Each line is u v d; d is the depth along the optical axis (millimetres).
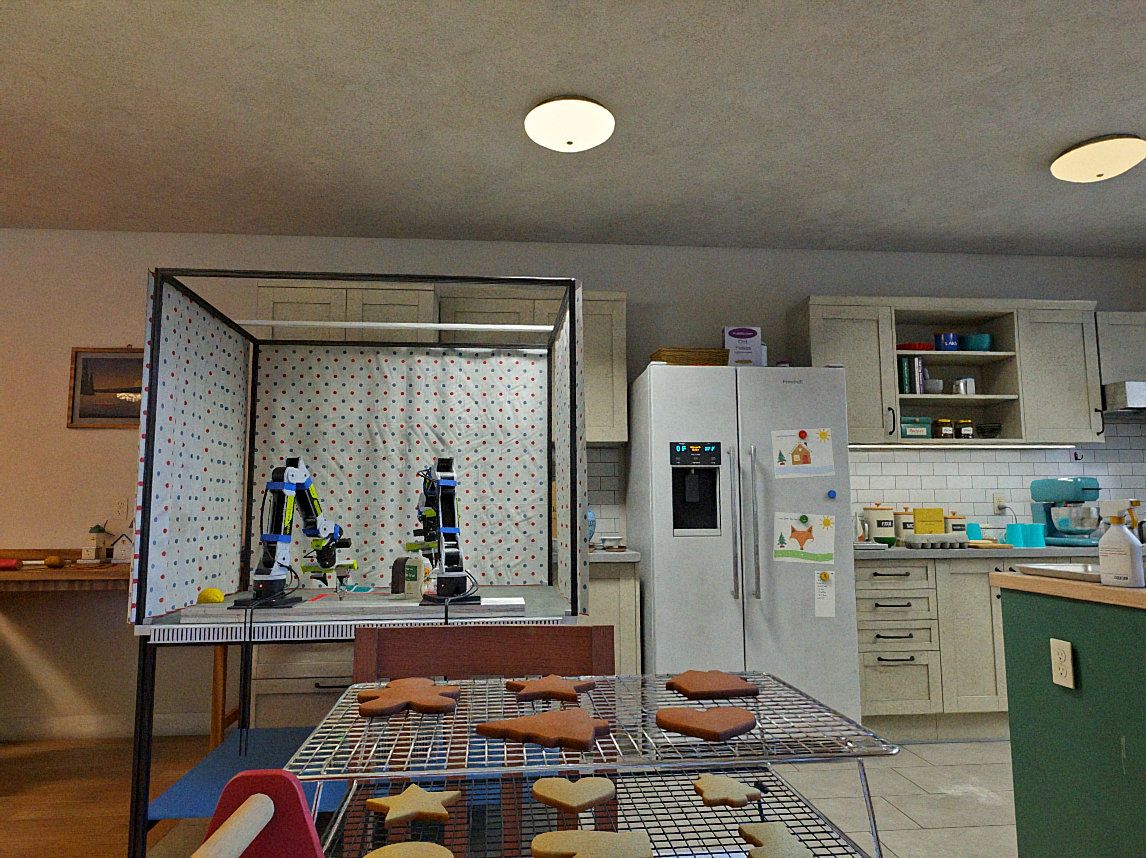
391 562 3251
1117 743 1783
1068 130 2988
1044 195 3606
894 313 4057
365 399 3310
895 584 3547
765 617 3282
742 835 566
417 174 3341
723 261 4276
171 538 2483
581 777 711
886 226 3987
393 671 1167
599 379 3797
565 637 1180
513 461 3329
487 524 3303
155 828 2632
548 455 3322
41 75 2571
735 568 3232
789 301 4286
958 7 2252
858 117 2879
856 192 3558
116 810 2794
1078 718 1903
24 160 3186
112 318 3933
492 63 2519
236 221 3864
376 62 2509
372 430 3291
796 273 4309
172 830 2614
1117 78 2629
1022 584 2093
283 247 4056
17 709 3690
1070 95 2735
